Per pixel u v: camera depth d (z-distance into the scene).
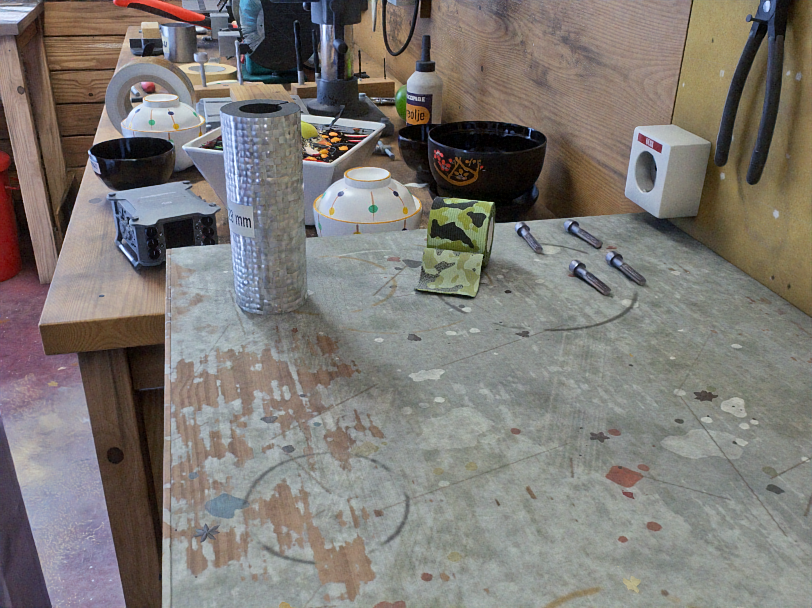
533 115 1.111
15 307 2.681
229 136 0.556
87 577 1.645
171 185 0.955
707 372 0.551
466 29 1.342
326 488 0.436
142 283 0.861
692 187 0.749
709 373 0.550
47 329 0.780
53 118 3.062
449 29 1.428
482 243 0.667
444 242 0.675
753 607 0.369
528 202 1.004
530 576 0.383
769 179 0.663
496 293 0.653
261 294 0.604
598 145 0.939
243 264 0.598
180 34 1.902
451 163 0.973
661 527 0.415
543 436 0.482
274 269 0.596
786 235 0.650
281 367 0.546
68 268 0.890
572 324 0.609
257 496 0.429
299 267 0.610
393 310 0.623
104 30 3.023
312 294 0.645
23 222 3.269
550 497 0.434
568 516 0.421
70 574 1.651
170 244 0.885
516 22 1.137
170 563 0.387
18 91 2.539
